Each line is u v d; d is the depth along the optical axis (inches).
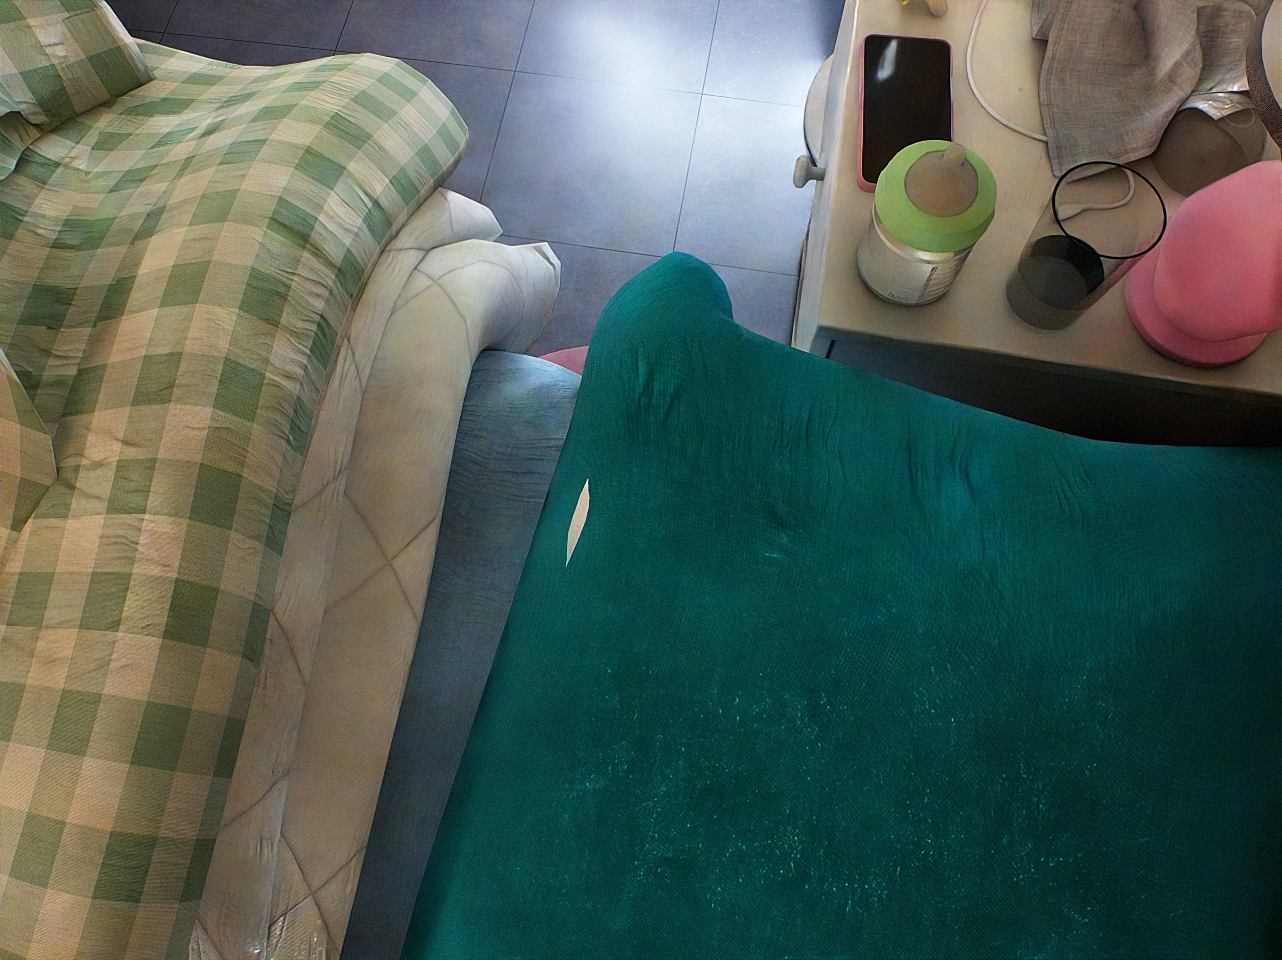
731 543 21.60
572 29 61.32
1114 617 20.06
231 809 21.38
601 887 19.46
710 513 21.89
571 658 21.24
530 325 34.21
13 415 20.48
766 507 21.80
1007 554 20.90
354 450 24.50
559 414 27.67
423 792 24.64
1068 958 18.15
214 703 18.71
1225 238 23.59
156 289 20.97
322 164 23.84
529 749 20.79
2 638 19.59
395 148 26.82
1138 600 20.19
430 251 28.53
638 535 21.93
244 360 20.17
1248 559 21.02
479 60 60.64
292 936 21.57
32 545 20.01
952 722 19.45
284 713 22.28
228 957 20.54
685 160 57.91
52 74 25.73
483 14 61.86
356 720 22.60
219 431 19.45
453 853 20.77
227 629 19.05
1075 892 18.43
